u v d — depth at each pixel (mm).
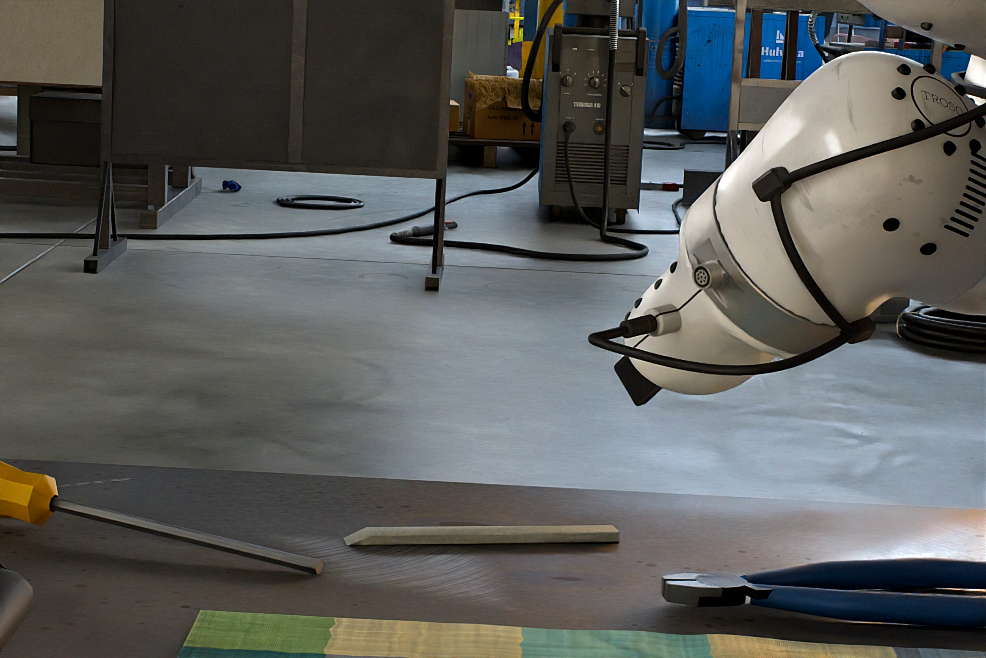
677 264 874
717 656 871
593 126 8207
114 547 988
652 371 889
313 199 8635
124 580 940
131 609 901
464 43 11405
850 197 799
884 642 909
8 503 1006
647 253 7568
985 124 824
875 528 1088
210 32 6729
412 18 6715
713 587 935
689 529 1068
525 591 954
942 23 815
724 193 850
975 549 1058
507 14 11392
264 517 1051
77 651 847
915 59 10671
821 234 812
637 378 920
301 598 928
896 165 793
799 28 12067
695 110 12082
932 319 6099
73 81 8028
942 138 800
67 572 947
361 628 888
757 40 9252
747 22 12031
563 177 8299
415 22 6717
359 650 861
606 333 845
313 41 6730
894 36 10144
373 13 6714
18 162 8344
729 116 9012
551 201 8259
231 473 1131
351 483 1123
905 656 887
